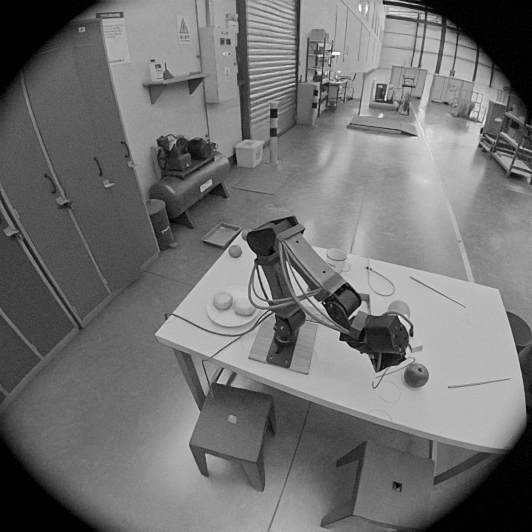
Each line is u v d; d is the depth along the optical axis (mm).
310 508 1056
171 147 2395
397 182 3678
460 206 3152
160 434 1307
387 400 719
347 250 2475
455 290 1037
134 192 1962
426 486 754
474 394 709
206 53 2793
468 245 2520
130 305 1993
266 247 639
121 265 1938
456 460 1147
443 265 2291
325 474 1162
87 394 1457
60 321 1616
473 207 3140
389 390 741
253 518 1031
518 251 2440
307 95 5981
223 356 839
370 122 6298
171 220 2860
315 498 1086
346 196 3331
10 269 1260
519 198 3409
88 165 1478
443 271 2230
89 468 1157
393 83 11021
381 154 4634
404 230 2727
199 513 1043
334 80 7550
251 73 3858
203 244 2583
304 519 1023
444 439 636
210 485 1134
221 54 2867
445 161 4459
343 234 2679
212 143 2999
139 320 1883
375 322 534
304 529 991
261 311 977
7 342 1302
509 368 759
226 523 1015
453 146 5253
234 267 1170
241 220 2919
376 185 3590
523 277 2144
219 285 1085
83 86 1365
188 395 1471
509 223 2859
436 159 4522
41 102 1162
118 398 1448
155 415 1382
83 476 1124
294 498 1090
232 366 819
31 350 1453
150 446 1260
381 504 730
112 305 1993
